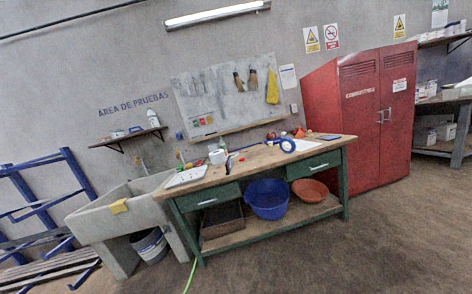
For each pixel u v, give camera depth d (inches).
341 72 32.77
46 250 52.32
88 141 45.42
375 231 31.18
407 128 39.21
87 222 29.12
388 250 26.68
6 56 36.98
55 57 38.82
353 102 34.98
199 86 45.24
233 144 52.31
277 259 31.54
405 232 28.92
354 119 36.13
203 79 44.91
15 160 43.51
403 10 48.90
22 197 46.49
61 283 38.72
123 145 47.28
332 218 38.40
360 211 37.82
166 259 39.25
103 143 39.12
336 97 35.38
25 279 43.50
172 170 49.10
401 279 21.99
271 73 45.27
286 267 29.27
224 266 33.15
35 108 41.03
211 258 36.23
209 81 45.28
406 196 37.89
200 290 28.96
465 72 58.85
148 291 31.17
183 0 40.02
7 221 47.66
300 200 41.97
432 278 20.94
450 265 21.71
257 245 36.71
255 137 52.79
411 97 36.99
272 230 34.02
